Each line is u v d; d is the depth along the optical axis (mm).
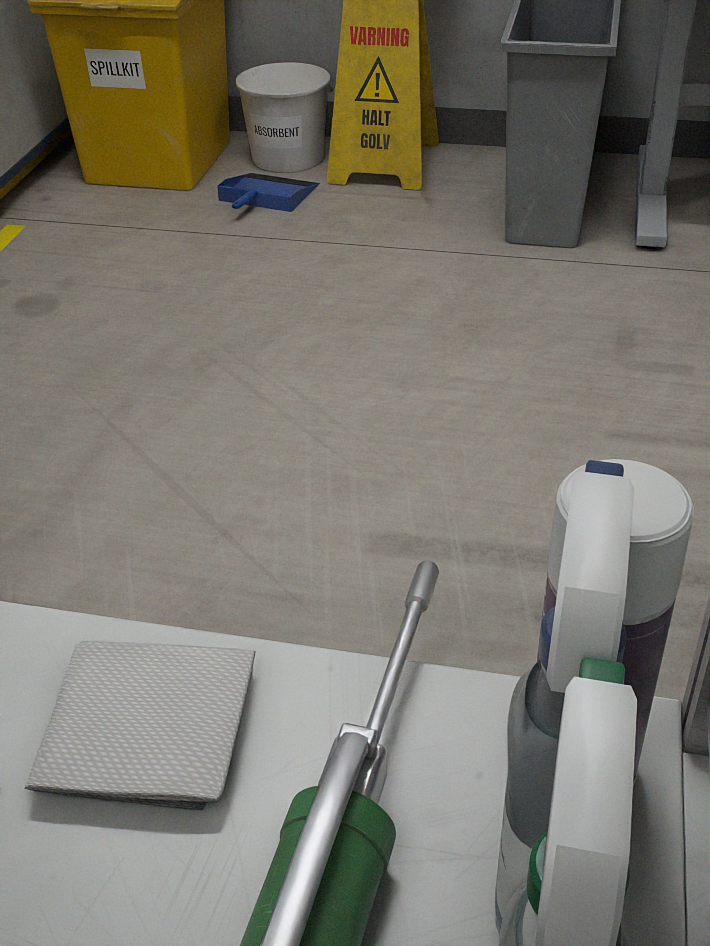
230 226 3178
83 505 2210
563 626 408
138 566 2066
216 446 2353
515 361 2582
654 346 2617
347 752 572
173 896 585
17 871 599
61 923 575
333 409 2449
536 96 2759
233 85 3649
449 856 600
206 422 2423
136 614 1968
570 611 408
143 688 673
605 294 2816
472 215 3193
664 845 601
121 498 2224
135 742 641
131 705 663
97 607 1984
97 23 3078
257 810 626
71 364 2622
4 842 614
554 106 2766
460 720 672
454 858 599
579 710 381
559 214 2957
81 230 3183
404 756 652
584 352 2605
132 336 2715
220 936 567
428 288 2864
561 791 357
